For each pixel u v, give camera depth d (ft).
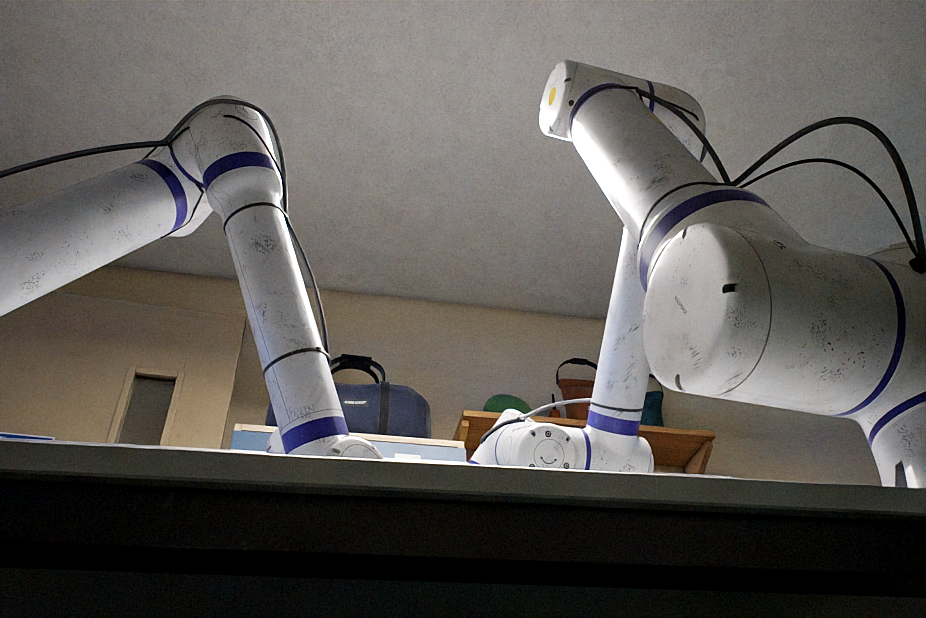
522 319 9.748
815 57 7.044
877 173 8.151
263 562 1.479
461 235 8.755
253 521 1.478
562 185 8.196
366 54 6.930
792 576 1.595
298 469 1.525
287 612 2.096
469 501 1.576
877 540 1.653
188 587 1.932
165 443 6.781
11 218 3.094
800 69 7.140
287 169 7.952
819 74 7.186
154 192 3.661
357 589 1.967
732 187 2.568
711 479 1.651
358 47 6.874
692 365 2.177
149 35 6.743
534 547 1.528
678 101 3.939
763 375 2.141
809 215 8.615
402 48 6.890
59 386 6.887
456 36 6.808
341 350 8.907
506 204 8.395
